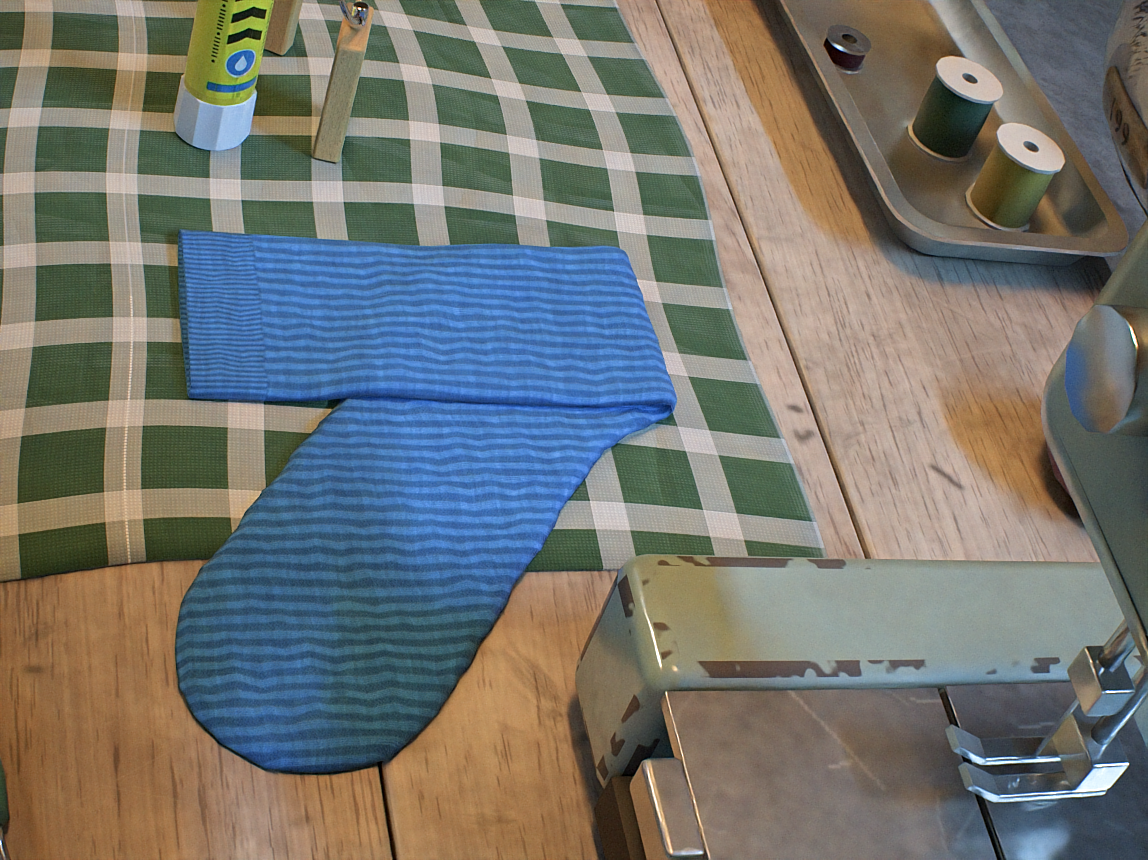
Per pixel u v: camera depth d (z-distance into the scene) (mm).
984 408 655
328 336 582
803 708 453
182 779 464
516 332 602
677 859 414
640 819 429
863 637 476
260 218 619
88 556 502
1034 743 449
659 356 612
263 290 589
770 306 661
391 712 492
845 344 658
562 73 725
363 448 553
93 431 534
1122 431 347
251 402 560
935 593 494
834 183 726
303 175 640
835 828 430
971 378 664
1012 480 632
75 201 600
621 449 588
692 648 458
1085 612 505
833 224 706
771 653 464
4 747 454
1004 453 641
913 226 682
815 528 587
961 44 820
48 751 458
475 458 563
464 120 687
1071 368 359
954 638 485
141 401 548
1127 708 429
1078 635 498
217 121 627
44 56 649
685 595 470
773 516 586
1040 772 458
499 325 602
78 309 566
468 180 663
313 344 578
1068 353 361
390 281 605
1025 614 498
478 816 481
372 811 473
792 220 701
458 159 670
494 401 580
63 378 545
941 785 447
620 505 571
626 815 467
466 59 715
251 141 646
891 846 430
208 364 560
